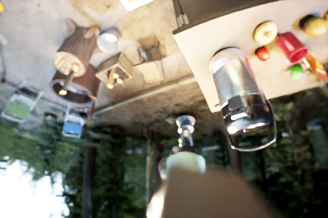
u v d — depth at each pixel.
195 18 0.391
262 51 0.345
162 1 0.887
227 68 0.350
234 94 0.312
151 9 0.960
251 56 0.407
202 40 0.362
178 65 1.739
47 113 3.279
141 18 1.044
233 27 0.303
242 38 0.336
